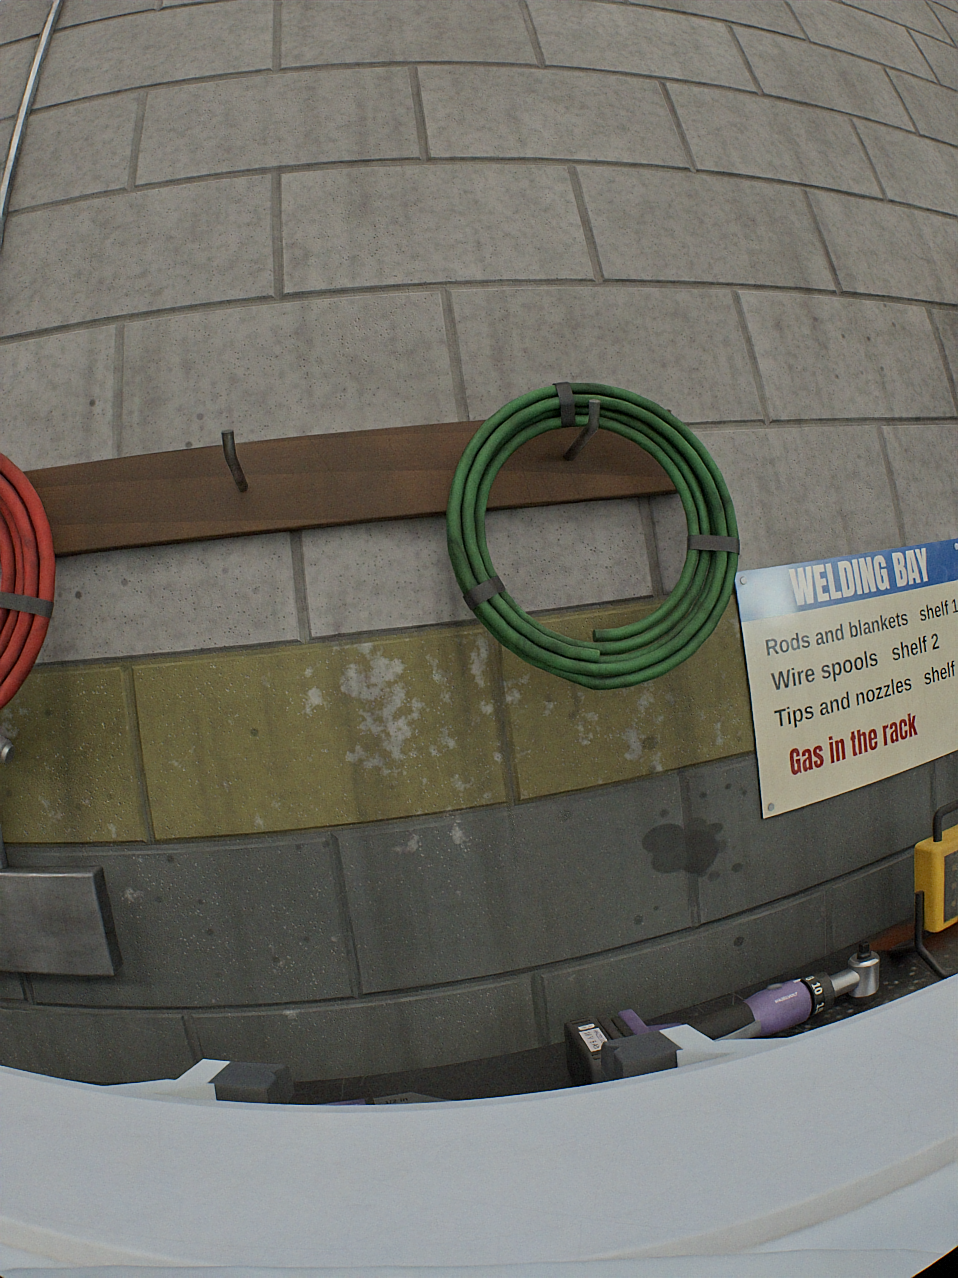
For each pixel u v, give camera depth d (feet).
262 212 2.840
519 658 2.666
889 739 2.810
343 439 2.649
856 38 3.757
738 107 3.360
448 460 2.691
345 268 2.840
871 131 3.533
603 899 2.545
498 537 2.732
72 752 2.369
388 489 2.641
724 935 2.578
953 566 3.016
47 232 2.691
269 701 2.515
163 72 2.914
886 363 3.176
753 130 3.339
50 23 2.815
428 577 2.669
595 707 2.672
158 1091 0.251
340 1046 2.309
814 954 2.610
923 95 3.756
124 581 2.507
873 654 2.865
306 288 2.802
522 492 2.709
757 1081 0.167
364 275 2.846
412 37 3.138
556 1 3.331
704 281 3.081
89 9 2.945
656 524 2.830
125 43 2.923
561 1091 0.197
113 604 2.487
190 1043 2.230
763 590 2.833
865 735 2.795
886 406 3.127
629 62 3.303
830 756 2.755
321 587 2.609
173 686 2.472
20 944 2.076
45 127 2.781
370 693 2.571
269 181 2.872
